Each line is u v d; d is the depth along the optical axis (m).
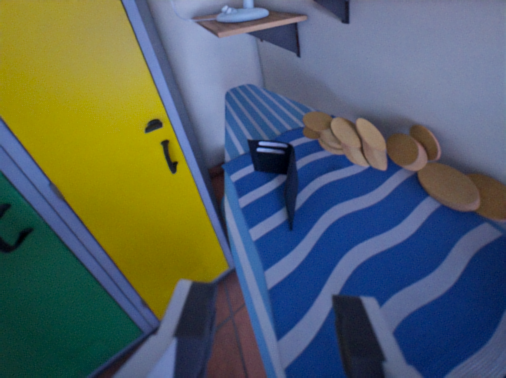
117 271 0.476
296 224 0.302
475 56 0.285
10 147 0.329
